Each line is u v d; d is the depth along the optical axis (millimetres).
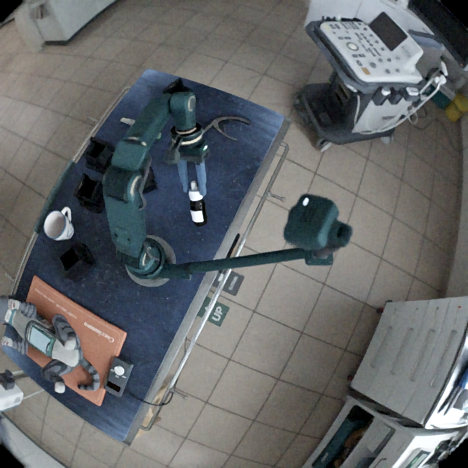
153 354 834
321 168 1808
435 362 824
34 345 704
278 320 1605
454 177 1865
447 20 634
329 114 1688
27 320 723
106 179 483
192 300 877
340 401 1499
